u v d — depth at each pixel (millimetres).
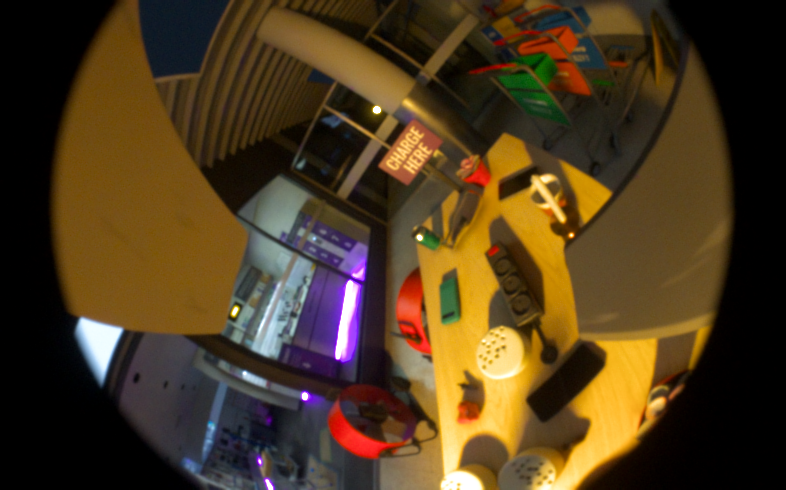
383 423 939
